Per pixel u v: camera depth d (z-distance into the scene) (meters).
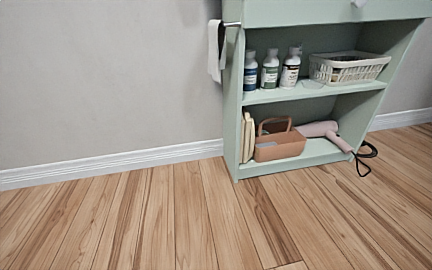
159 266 0.495
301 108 0.811
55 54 0.546
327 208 0.620
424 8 0.472
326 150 0.764
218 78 0.507
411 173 0.734
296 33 0.631
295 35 0.634
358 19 0.454
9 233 0.592
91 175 0.792
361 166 0.779
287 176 0.749
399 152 0.844
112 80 0.615
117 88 0.632
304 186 0.702
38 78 0.570
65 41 0.533
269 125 0.812
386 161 0.798
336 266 0.478
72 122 0.666
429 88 0.926
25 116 0.623
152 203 0.666
